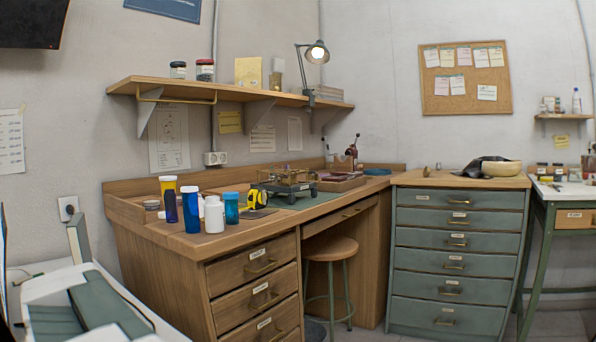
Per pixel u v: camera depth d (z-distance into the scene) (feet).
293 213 3.081
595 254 4.046
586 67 4.086
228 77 4.964
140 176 3.654
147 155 3.749
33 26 1.959
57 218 2.597
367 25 6.668
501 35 5.083
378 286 5.367
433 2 5.789
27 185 2.272
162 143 3.947
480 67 5.379
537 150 4.875
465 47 5.502
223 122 4.901
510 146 5.193
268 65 5.796
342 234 5.601
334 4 7.076
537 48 4.682
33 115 2.335
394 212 5.022
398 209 4.982
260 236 2.627
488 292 4.134
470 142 5.649
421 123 6.188
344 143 7.177
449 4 5.604
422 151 6.211
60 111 2.652
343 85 7.102
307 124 6.916
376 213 5.225
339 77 7.144
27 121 2.269
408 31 6.170
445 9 5.668
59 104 2.633
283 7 6.118
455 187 4.508
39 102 2.393
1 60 1.855
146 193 3.644
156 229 2.403
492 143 5.399
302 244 4.996
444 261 4.566
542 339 3.722
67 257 2.608
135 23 3.430
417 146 6.264
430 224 4.692
